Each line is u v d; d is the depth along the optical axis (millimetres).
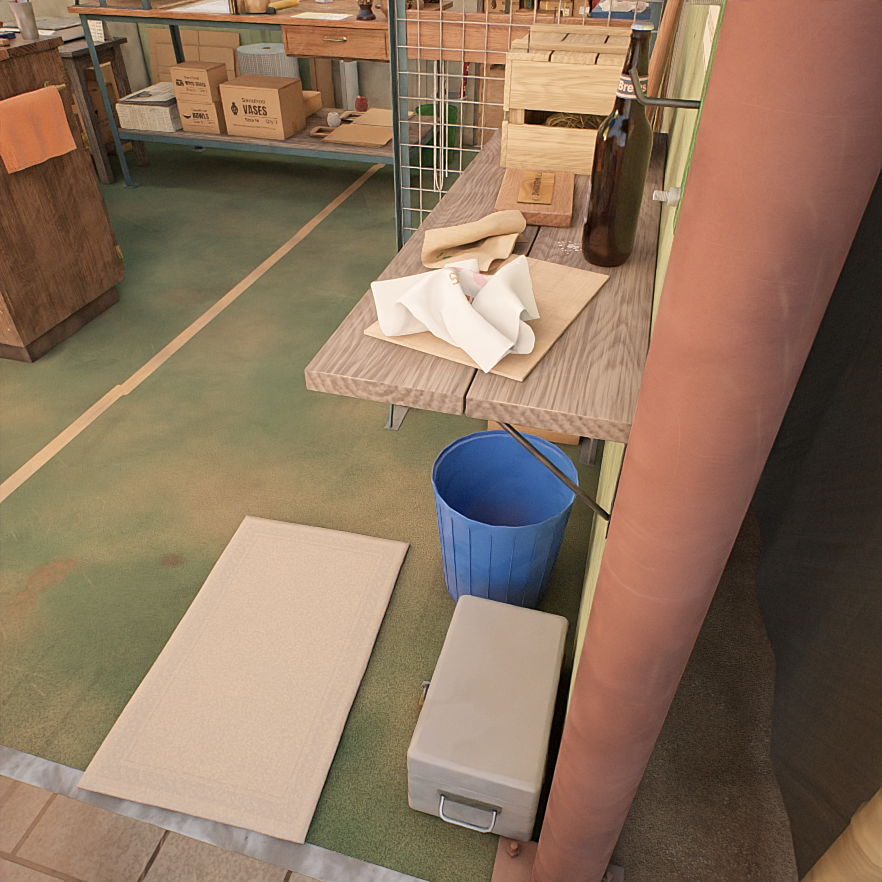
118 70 3545
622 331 680
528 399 589
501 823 1098
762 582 1446
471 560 1346
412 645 1421
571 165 1048
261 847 1119
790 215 322
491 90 5339
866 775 881
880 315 1067
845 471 1127
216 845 1121
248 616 1462
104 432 1969
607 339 668
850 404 1136
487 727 1096
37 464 1858
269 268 2823
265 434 1966
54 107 2069
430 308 626
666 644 531
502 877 1078
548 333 668
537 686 1157
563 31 1114
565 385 605
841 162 306
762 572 1456
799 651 1182
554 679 1169
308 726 1271
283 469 1849
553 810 781
